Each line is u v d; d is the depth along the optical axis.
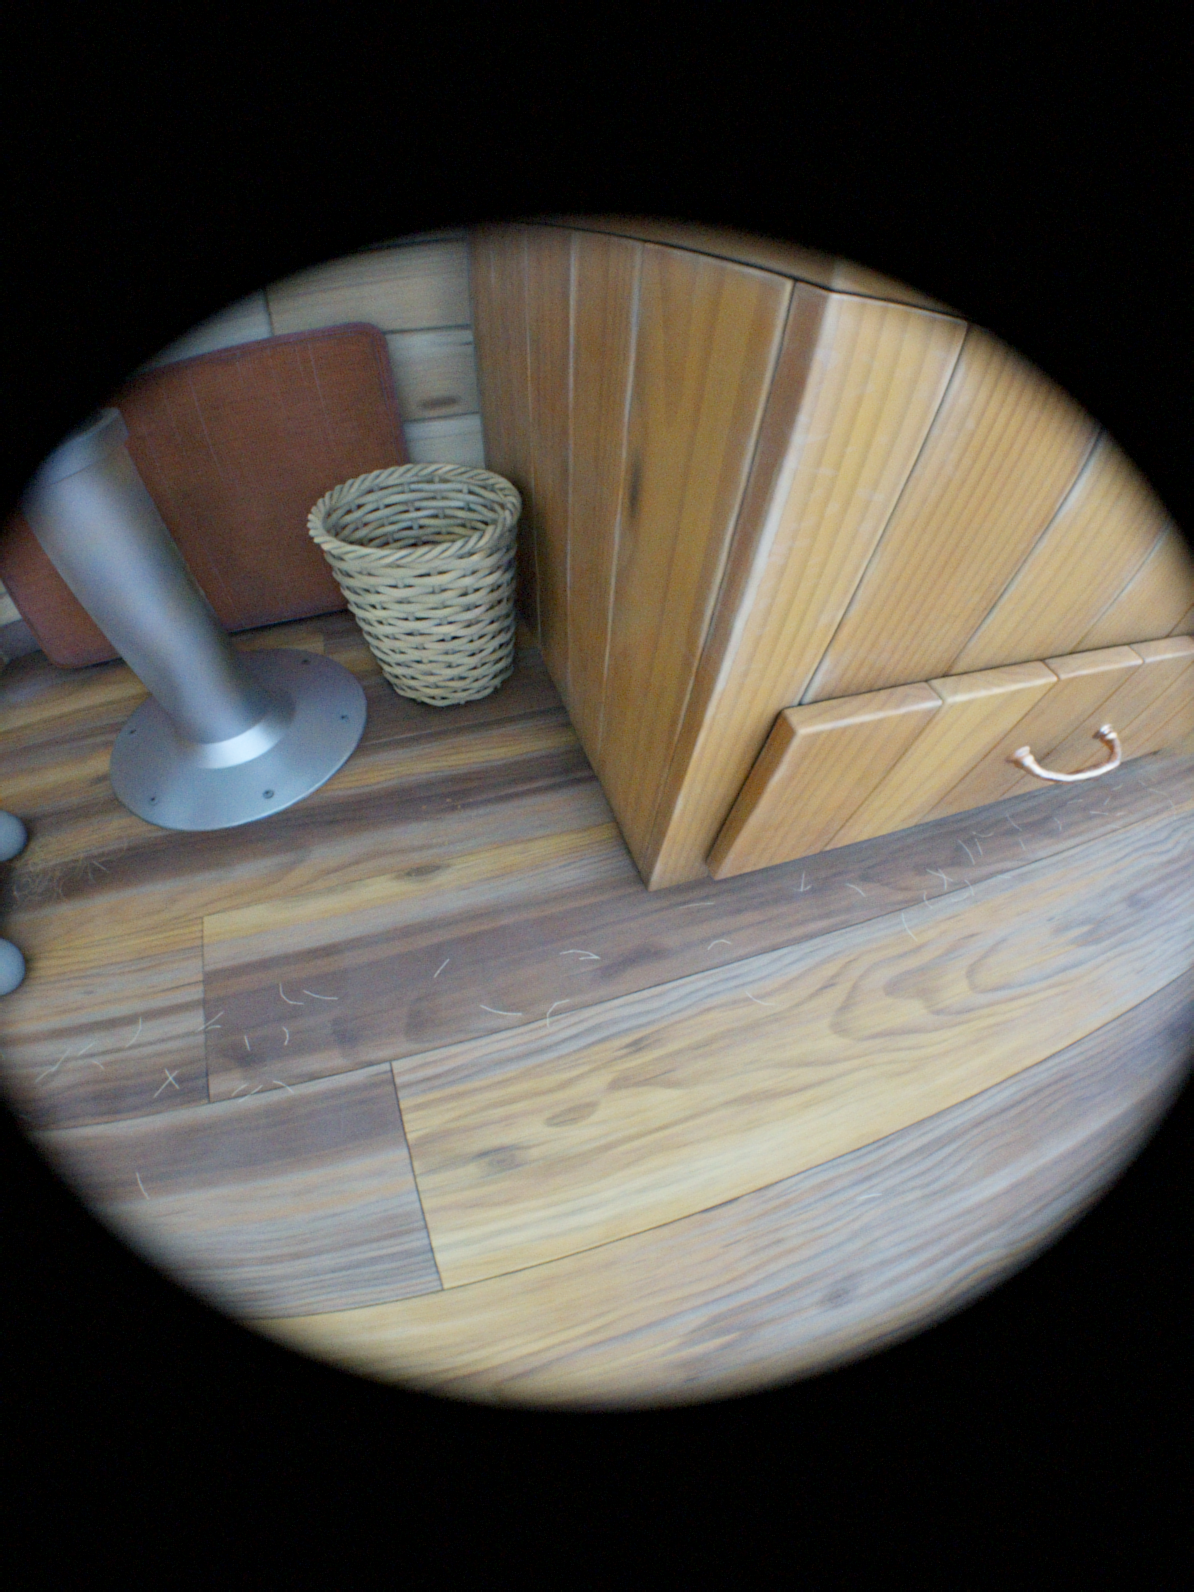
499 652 0.523
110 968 0.393
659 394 0.210
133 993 0.383
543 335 0.309
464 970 0.406
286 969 0.401
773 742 0.283
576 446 0.316
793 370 0.139
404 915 0.429
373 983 0.398
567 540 0.388
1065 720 0.350
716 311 0.158
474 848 0.464
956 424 0.157
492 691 0.568
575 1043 0.380
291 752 0.504
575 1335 0.281
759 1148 0.344
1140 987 0.404
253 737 0.494
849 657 0.251
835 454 0.158
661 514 0.243
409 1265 0.299
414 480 0.477
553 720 0.548
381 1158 0.334
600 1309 0.290
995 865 0.469
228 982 0.393
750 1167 0.337
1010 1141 0.342
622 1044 0.380
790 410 0.147
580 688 0.471
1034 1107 0.355
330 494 0.438
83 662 0.564
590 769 0.515
